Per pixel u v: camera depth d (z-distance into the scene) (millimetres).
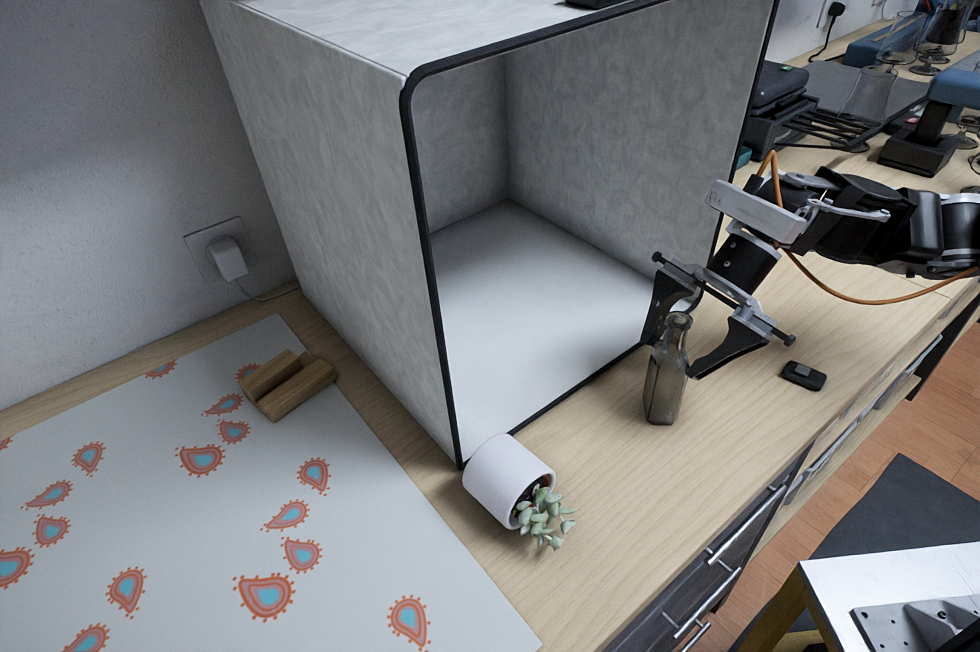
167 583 572
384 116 400
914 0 1906
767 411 689
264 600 554
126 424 732
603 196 886
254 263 887
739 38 609
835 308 818
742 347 579
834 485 1537
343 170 514
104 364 824
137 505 642
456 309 860
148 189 748
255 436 705
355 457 672
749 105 636
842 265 890
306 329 854
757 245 575
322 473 658
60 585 577
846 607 864
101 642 534
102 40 641
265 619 540
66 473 681
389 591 553
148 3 649
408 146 385
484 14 460
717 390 718
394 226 478
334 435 699
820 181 572
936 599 855
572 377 743
